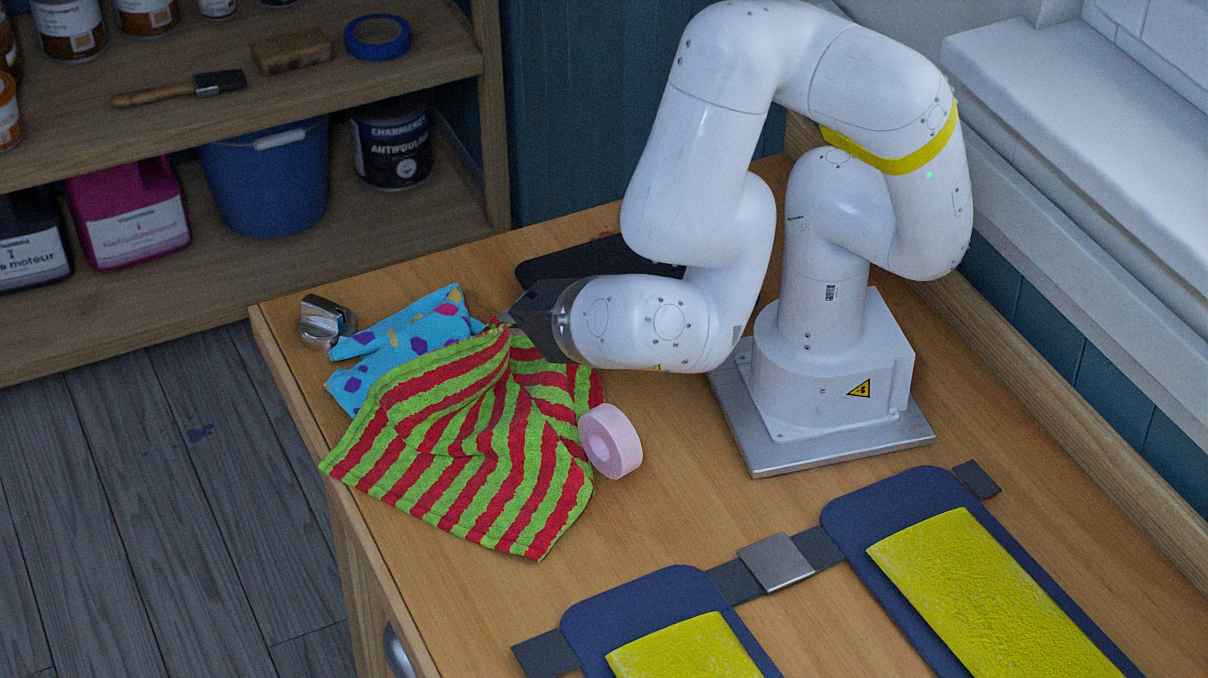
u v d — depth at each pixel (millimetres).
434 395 1572
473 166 3331
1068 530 1545
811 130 1905
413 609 1479
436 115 3469
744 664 1414
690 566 1504
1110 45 1497
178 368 3022
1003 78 1461
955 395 1675
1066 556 1522
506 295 1789
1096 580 1502
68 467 2845
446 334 1690
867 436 1616
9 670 2540
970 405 1665
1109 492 1571
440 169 3257
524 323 1445
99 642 2577
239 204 3043
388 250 3076
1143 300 1467
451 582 1501
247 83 2777
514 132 3022
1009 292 1686
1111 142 1391
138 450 2874
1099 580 1502
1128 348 1501
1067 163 1395
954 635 1436
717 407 1663
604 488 1584
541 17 2708
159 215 3000
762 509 1564
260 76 2811
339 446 1618
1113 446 1542
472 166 3337
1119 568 1512
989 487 1569
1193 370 1427
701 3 2144
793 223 1496
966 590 1468
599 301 1322
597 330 1320
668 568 1502
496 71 2897
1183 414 1487
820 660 1438
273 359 1718
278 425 2916
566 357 1438
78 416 2966
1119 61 1479
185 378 3003
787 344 1590
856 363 1582
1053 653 1419
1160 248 1318
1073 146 1388
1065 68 1471
